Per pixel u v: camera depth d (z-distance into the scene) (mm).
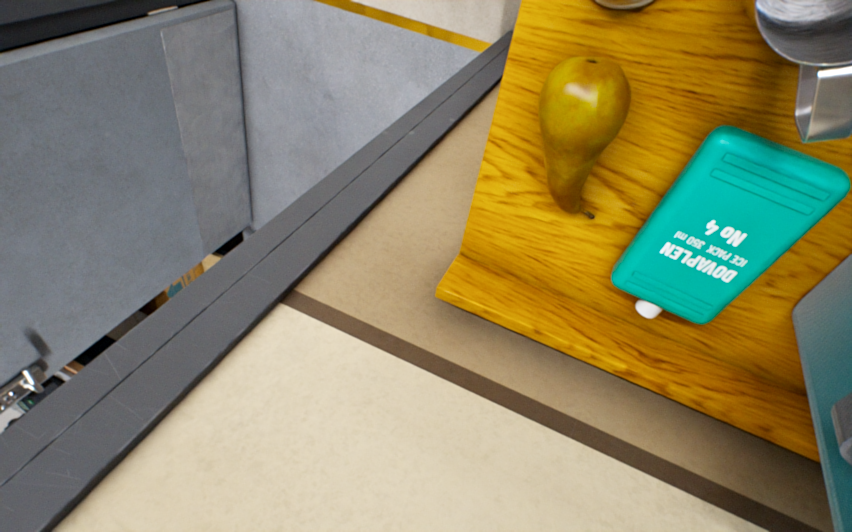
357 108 1482
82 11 1084
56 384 1657
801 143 301
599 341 427
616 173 364
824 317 326
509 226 439
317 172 1734
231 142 1701
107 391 350
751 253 330
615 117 290
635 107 328
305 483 335
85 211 1281
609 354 418
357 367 411
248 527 310
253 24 1445
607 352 419
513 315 434
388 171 619
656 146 339
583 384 434
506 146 388
